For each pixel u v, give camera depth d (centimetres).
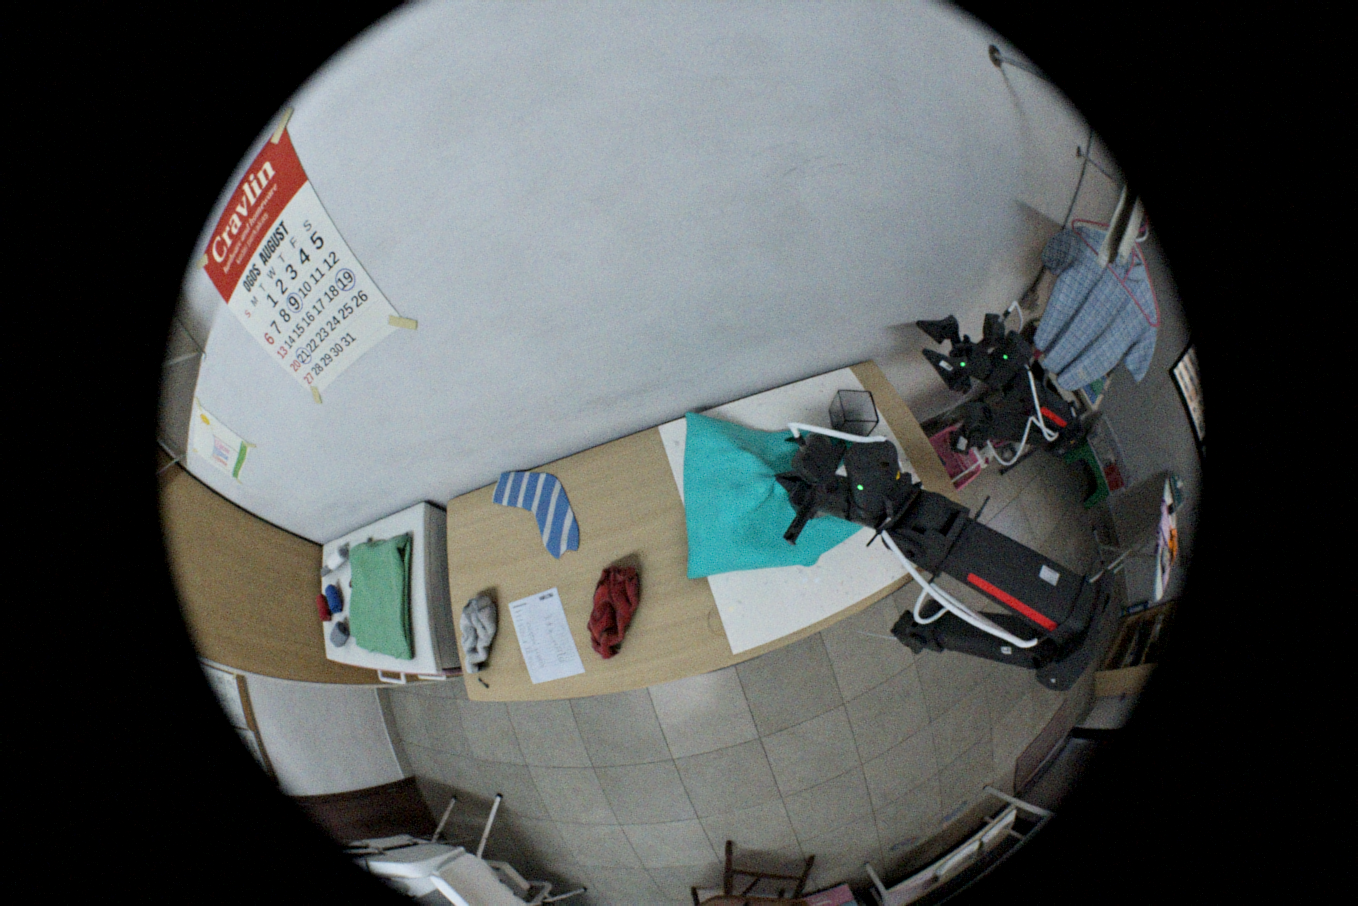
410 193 17.3
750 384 68.8
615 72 14.6
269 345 16.3
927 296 55.3
